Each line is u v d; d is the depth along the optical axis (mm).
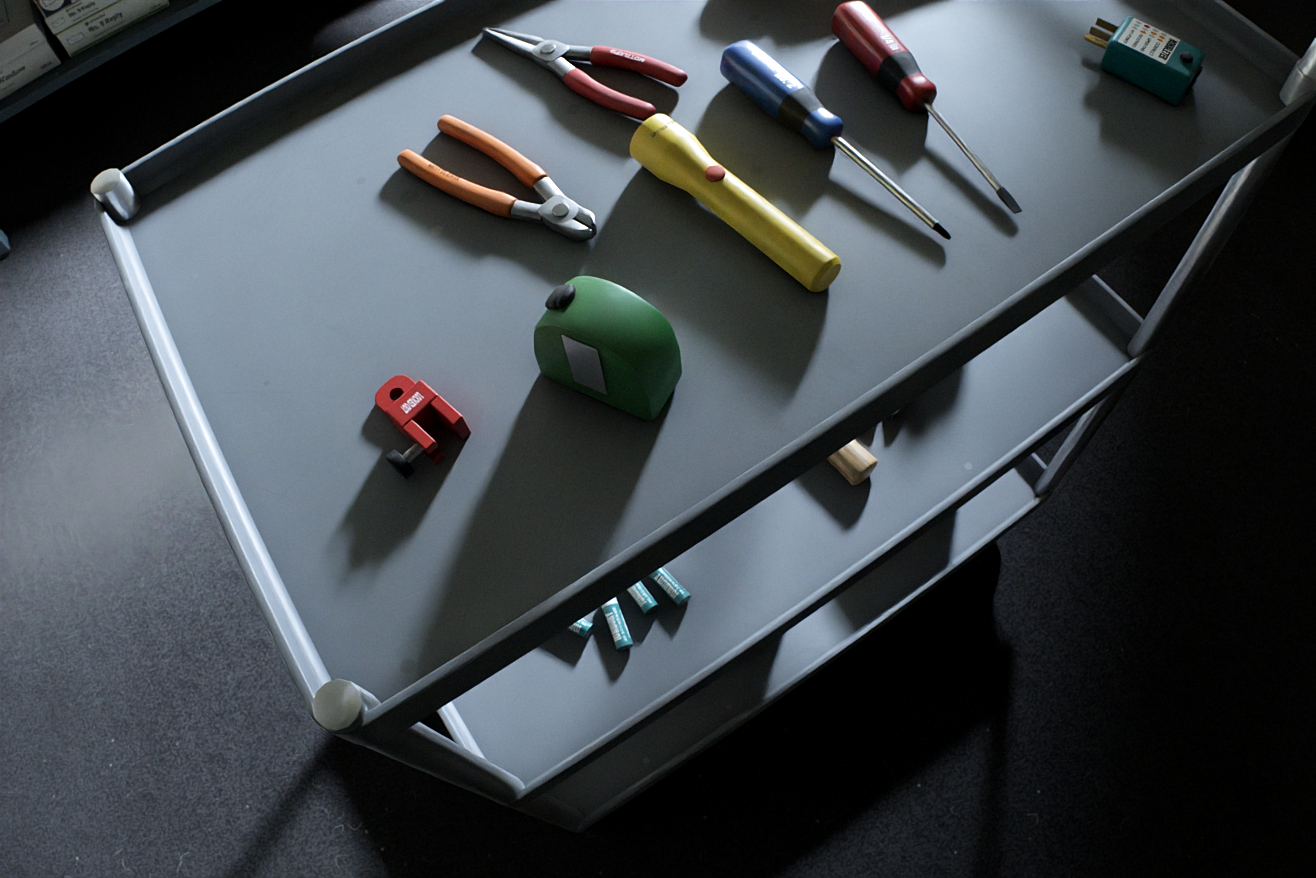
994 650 1256
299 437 521
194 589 1401
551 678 795
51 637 1380
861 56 607
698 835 1180
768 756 1220
